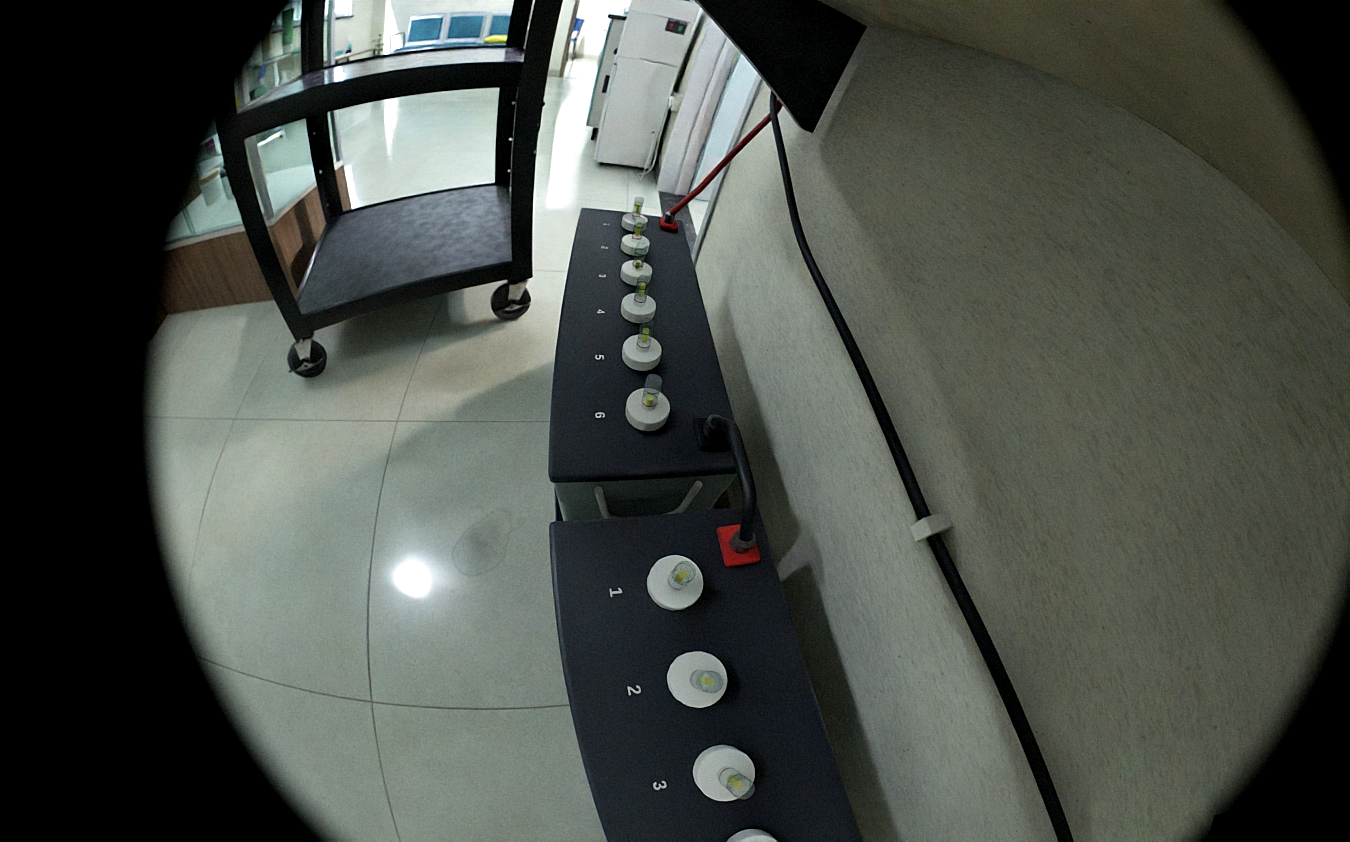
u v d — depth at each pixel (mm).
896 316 358
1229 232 92
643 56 1282
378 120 1369
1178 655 107
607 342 395
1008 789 180
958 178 274
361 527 454
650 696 212
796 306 530
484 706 400
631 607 249
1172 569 128
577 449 309
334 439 501
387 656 358
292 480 398
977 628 229
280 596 274
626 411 339
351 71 272
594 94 1692
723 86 1335
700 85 1306
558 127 1946
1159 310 144
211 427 276
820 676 457
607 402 350
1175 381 137
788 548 547
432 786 258
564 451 303
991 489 262
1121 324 168
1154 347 149
